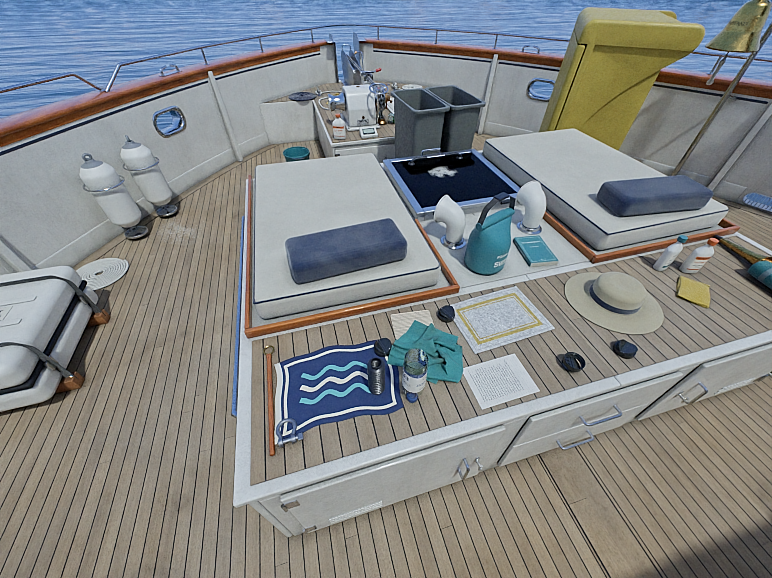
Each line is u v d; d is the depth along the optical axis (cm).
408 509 133.9
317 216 157.3
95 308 195.7
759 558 124.4
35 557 123.9
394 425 98.5
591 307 130.6
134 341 192.4
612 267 149.7
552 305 133.1
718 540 127.9
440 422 99.2
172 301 214.9
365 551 124.5
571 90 247.2
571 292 137.2
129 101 254.2
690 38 210.3
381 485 108.5
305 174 188.2
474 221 175.9
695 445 152.4
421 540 126.9
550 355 116.2
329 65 420.0
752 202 296.2
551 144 219.6
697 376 127.4
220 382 173.8
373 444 94.6
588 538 127.7
